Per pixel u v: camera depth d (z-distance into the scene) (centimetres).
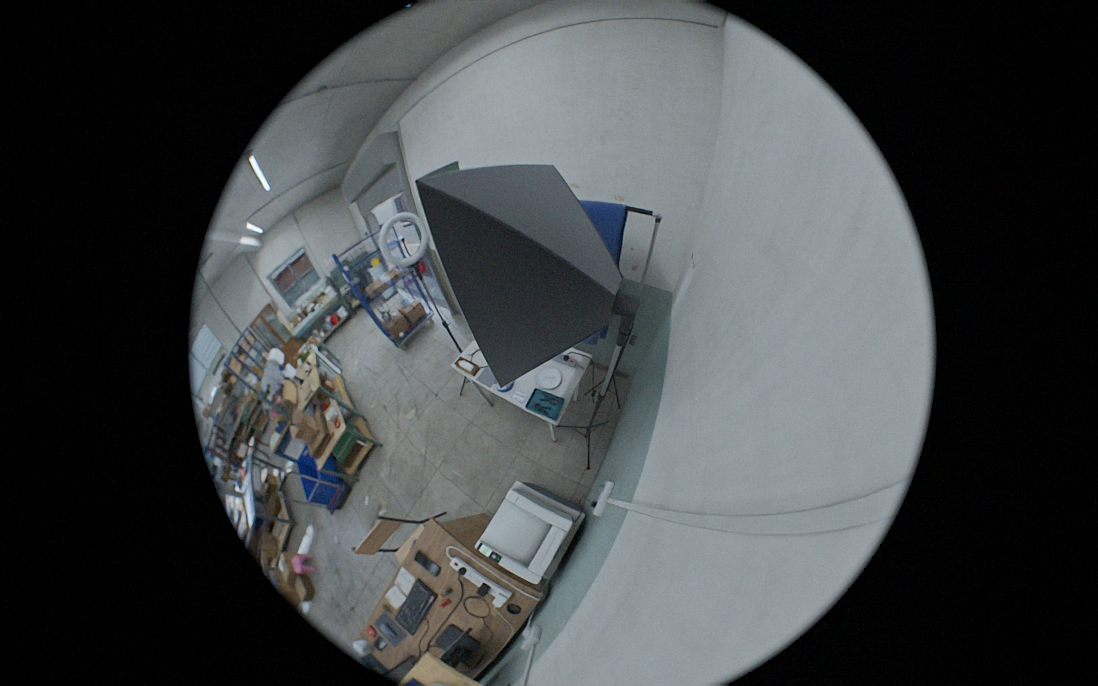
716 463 20.7
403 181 120.8
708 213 57.3
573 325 51.3
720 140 35.9
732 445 19.1
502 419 176.0
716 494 16.9
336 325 268.0
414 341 246.6
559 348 58.2
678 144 51.9
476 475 139.3
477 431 166.7
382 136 68.0
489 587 40.7
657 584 13.4
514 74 40.6
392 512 100.7
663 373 77.5
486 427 170.0
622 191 84.4
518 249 34.0
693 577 9.8
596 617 15.5
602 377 206.6
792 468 7.9
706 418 29.9
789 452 9.2
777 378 14.8
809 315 10.7
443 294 246.2
